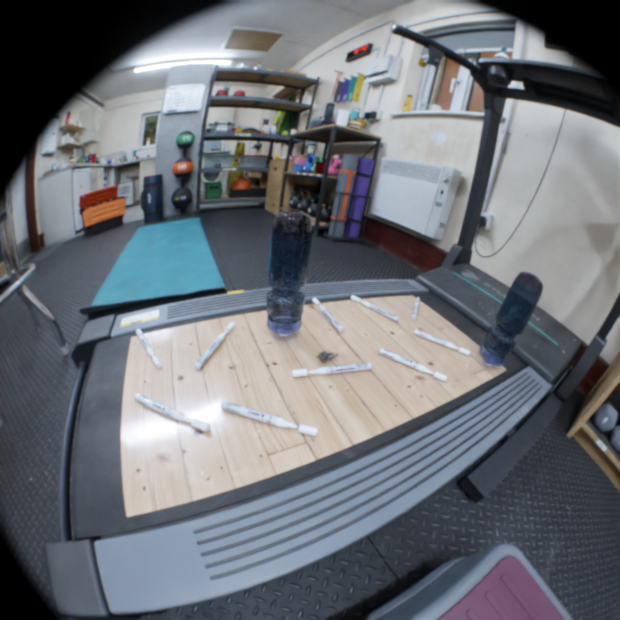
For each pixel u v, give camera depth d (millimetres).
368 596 299
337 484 303
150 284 860
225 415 349
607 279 681
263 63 1911
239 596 261
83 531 154
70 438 267
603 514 419
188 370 397
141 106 1975
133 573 150
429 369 527
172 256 1131
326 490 294
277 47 1464
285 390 411
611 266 648
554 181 724
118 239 1389
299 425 365
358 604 286
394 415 414
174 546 194
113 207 1610
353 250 1626
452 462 355
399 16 668
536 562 342
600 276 707
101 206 1470
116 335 418
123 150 2428
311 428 351
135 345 410
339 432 370
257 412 351
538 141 684
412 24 663
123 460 248
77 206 1460
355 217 1689
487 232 1126
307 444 344
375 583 317
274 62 1917
